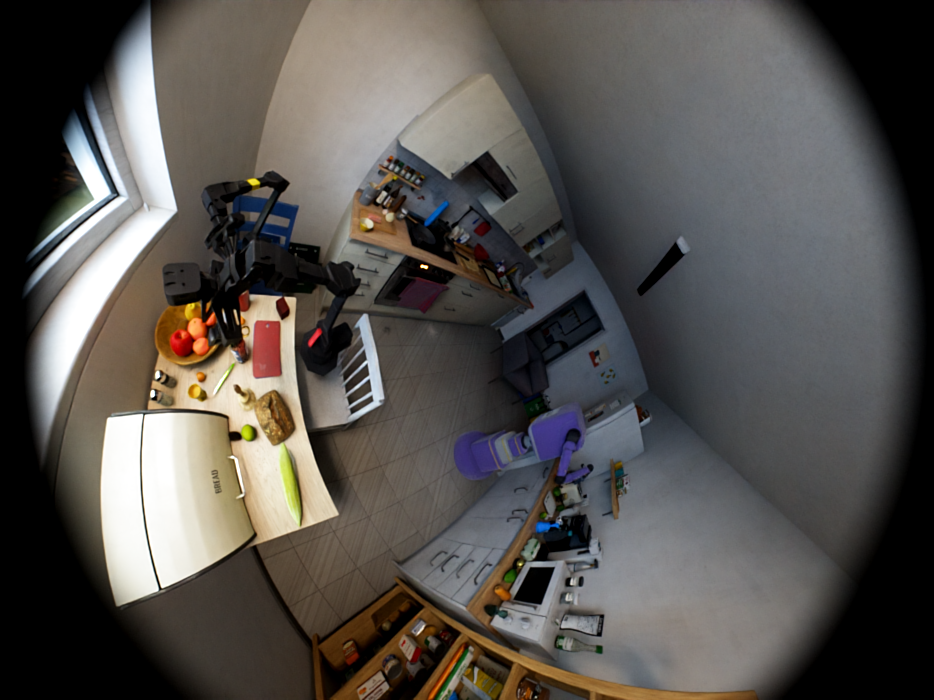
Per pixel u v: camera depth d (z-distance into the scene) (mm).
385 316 1988
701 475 368
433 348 2404
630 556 338
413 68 309
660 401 1753
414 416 1711
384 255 1200
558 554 647
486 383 2967
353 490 852
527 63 312
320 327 534
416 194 1372
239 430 172
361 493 887
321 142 455
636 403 2390
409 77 359
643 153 352
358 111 426
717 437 378
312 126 320
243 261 99
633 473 1079
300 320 1075
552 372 3587
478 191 1626
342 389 877
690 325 682
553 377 3572
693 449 607
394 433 1444
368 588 350
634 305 1919
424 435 1683
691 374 780
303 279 246
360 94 328
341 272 407
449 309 2344
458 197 1612
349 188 941
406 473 1304
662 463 842
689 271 516
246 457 158
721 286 283
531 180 1327
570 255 3015
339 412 795
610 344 2962
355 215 902
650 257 952
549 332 6002
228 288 74
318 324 548
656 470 841
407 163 1031
